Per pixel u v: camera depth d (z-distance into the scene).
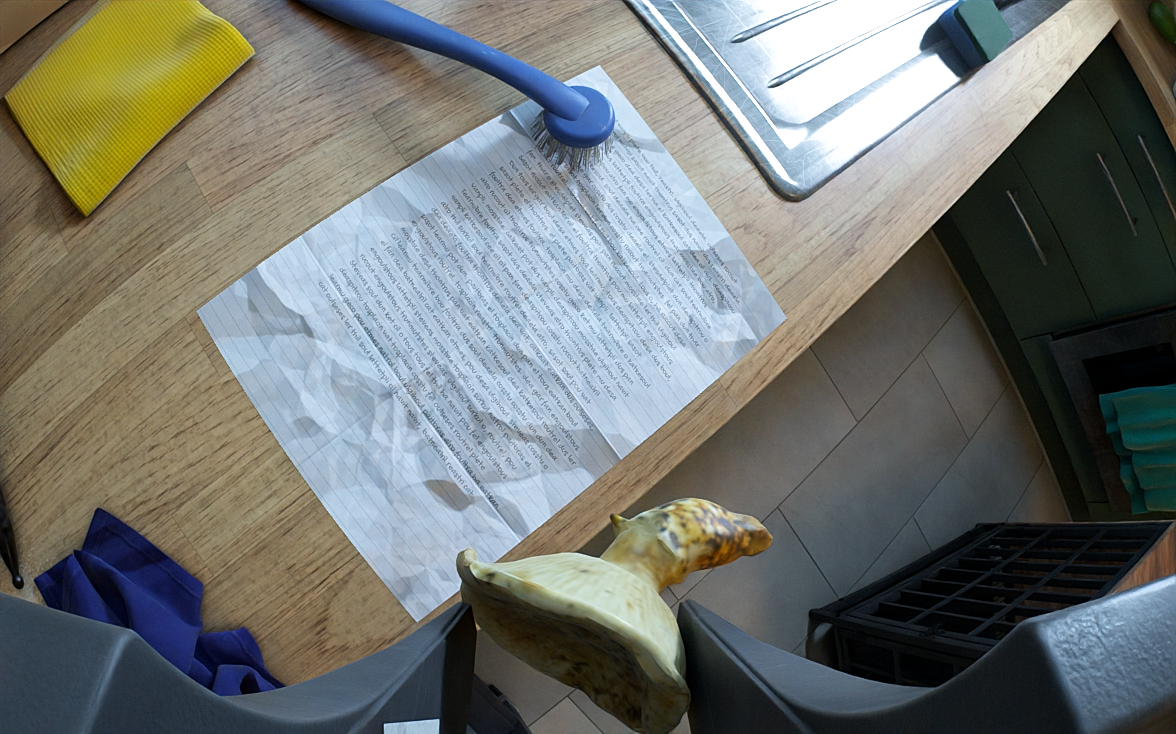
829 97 0.498
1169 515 1.350
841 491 1.517
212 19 0.331
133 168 0.327
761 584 1.422
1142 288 1.160
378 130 0.379
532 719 1.231
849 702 0.065
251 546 0.327
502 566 0.126
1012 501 1.719
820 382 1.535
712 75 0.456
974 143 0.550
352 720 0.065
